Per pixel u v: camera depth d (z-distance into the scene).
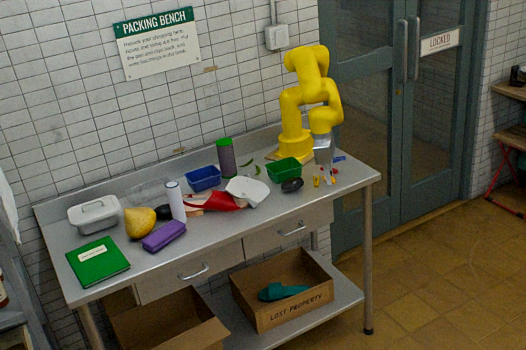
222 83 2.142
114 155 2.038
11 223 1.491
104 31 1.839
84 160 1.988
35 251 2.036
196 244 1.777
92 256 1.757
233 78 2.158
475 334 2.403
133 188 2.098
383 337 2.447
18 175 1.891
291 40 2.220
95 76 1.885
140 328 2.246
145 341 2.277
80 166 1.990
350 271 2.860
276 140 2.348
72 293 1.630
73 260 1.750
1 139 1.815
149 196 2.081
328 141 1.907
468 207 3.241
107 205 1.919
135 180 2.088
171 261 1.720
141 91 1.990
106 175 2.055
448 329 2.445
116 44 1.877
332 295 2.351
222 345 2.173
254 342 2.216
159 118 2.069
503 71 2.971
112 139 2.009
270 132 2.315
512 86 2.904
